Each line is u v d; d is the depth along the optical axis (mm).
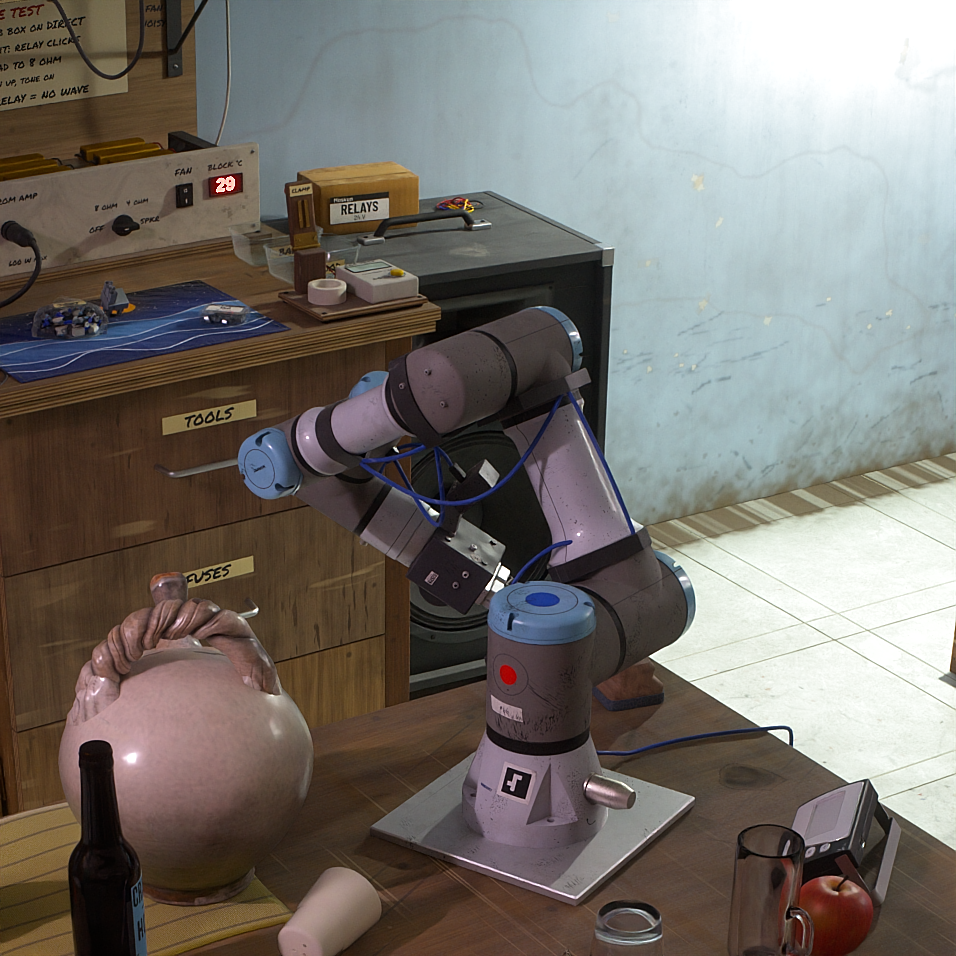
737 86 4403
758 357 4758
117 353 3161
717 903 1991
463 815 2086
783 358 4796
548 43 4128
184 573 3366
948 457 5182
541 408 2023
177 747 1858
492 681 2009
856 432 5011
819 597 4523
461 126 4114
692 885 2015
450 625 4084
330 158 4001
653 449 4719
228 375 3252
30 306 3346
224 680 1896
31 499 3172
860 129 4621
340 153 4007
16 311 3327
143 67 3707
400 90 4011
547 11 4094
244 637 1894
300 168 3979
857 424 5001
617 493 2034
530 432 2036
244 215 3595
